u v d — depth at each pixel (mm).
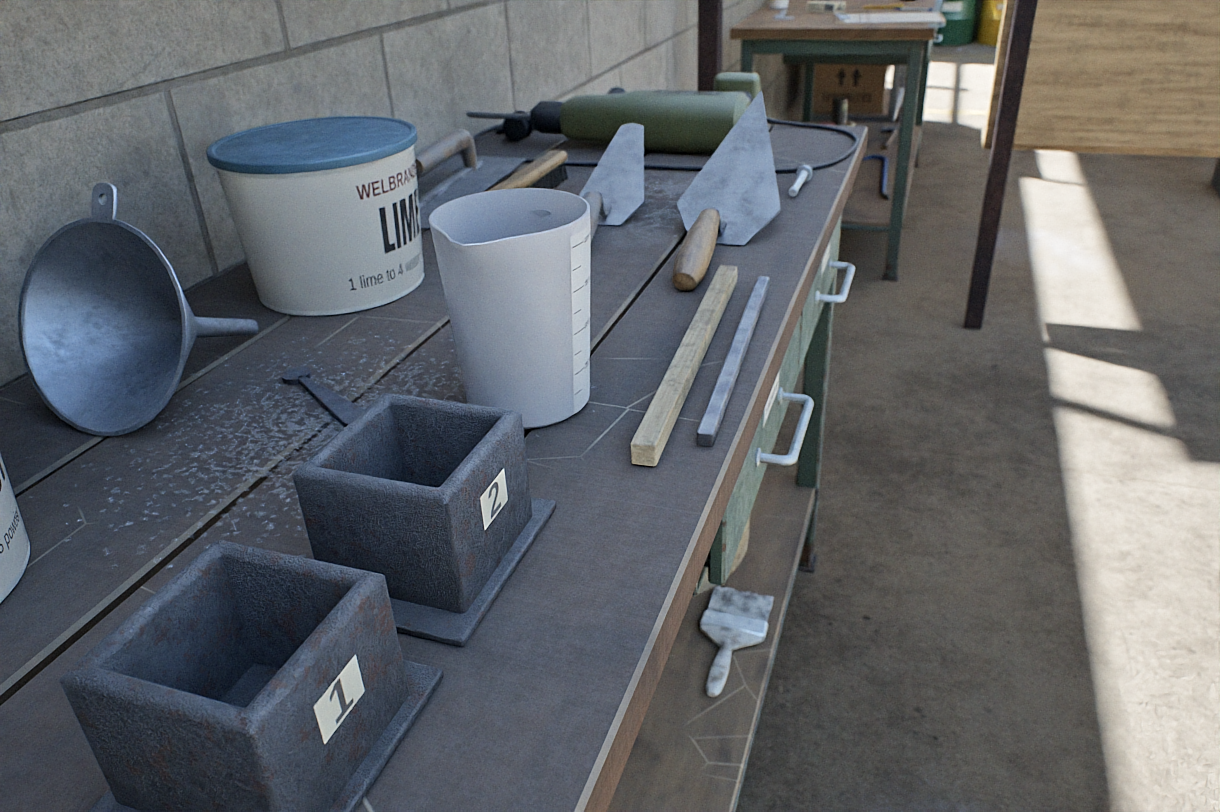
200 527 584
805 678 1570
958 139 4770
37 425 706
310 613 420
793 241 998
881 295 3012
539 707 437
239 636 442
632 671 455
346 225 827
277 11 1067
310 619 422
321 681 367
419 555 477
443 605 490
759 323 813
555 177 1214
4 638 496
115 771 378
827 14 3049
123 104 883
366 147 830
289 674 352
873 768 1404
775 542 1583
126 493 617
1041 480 2053
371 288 869
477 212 676
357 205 824
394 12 1290
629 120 1332
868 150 3877
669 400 659
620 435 655
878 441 2226
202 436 679
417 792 399
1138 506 1954
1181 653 1583
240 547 423
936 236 3487
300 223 816
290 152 825
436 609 492
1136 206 3697
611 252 992
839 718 1491
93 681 353
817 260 997
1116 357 2557
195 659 415
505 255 586
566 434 659
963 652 1607
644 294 883
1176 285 2980
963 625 1665
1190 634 1622
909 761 1413
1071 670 1560
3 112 771
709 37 2583
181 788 366
